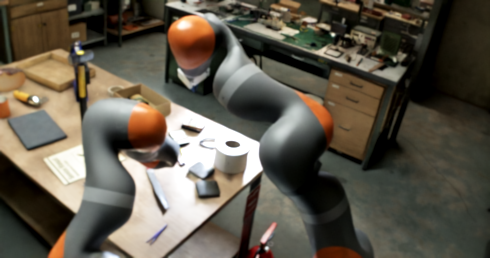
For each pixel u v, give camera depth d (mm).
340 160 3411
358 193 3044
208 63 1151
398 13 4730
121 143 1004
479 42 4653
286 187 941
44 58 2450
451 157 3705
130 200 977
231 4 4108
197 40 1026
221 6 3850
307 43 3341
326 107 3307
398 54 3484
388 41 3318
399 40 3257
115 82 2363
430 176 3374
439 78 5079
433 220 2861
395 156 3587
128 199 970
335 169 3285
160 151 1263
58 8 3953
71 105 2062
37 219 2068
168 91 4064
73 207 1434
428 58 4989
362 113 3152
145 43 5137
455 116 4545
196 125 2015
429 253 2554
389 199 3025
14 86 2093
